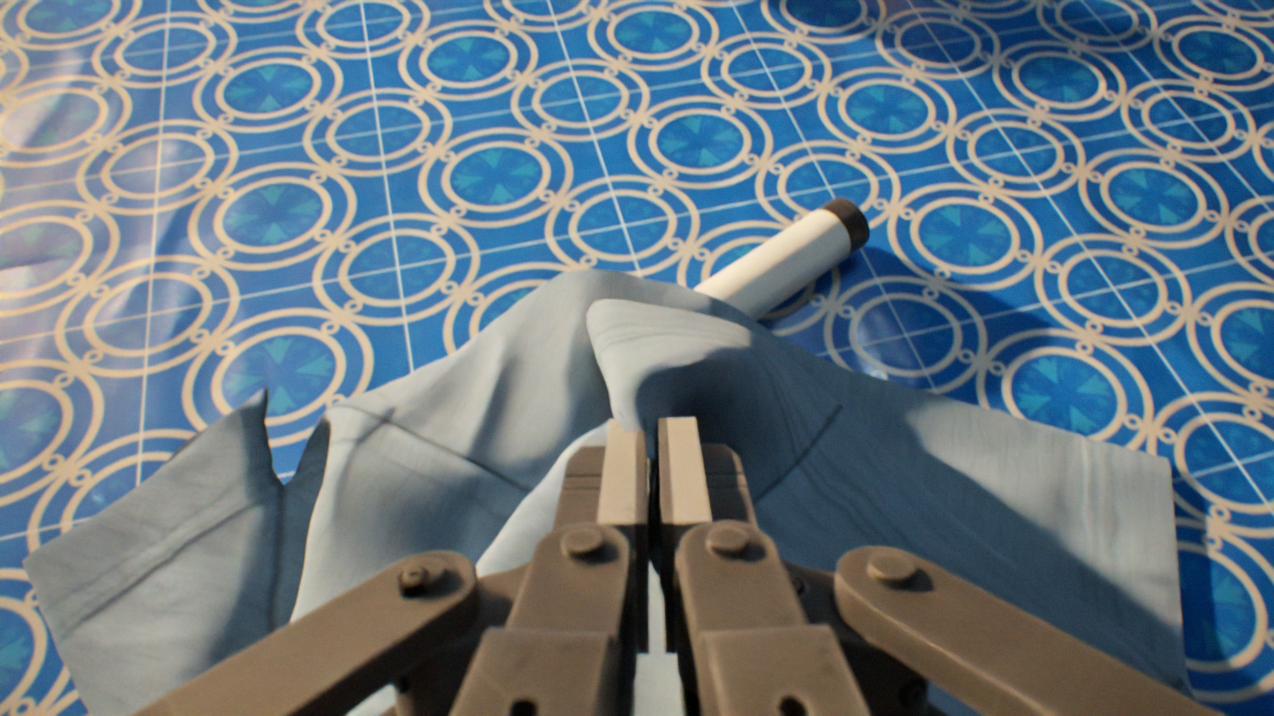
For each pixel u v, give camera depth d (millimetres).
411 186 233
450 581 85
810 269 205
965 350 209
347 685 72
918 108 258
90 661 153
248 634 154
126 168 233
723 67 266
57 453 185
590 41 271
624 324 161
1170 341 213
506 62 263
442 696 84
